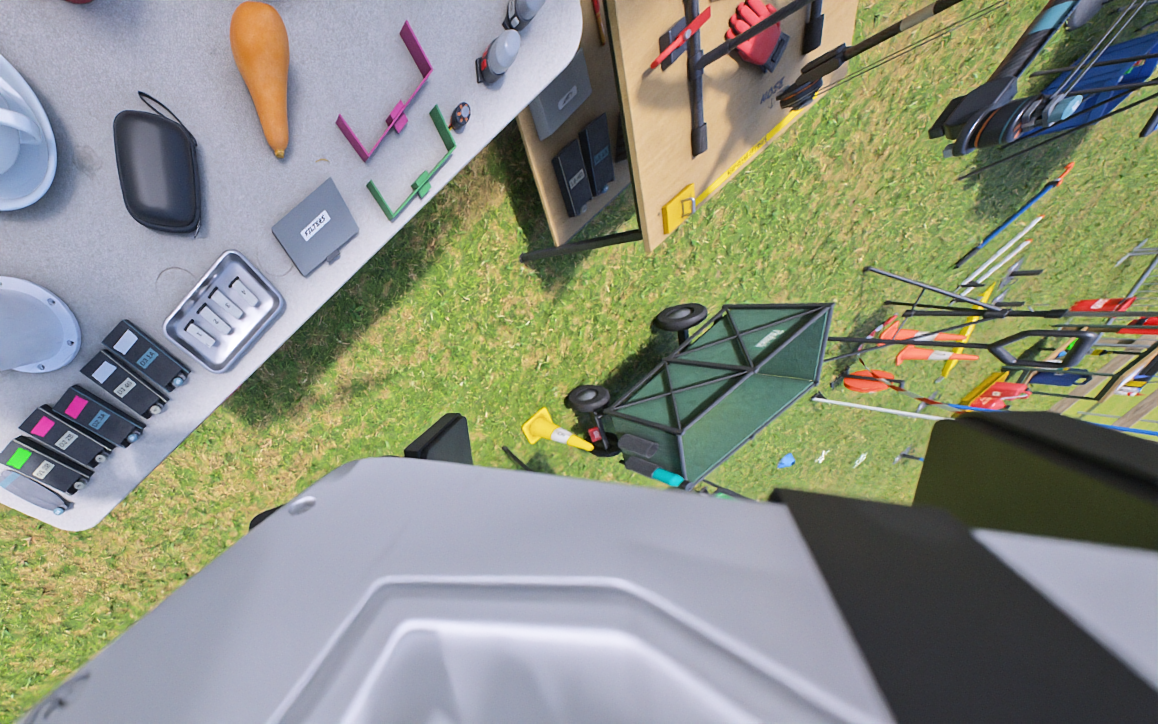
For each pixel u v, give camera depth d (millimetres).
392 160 414
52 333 355
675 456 1377
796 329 1248
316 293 452
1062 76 1889
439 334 1361
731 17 698
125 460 466
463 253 1249
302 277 438
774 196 1615
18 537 1178
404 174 425
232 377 464
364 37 358
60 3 287
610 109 1026
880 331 2525
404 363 1351
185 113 339
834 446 3210
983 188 2148
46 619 1348
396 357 1328
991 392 3796
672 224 867
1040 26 415
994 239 2477
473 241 1241
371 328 1260
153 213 334
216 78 336
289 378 1242
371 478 52
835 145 1600
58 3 287
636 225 1437
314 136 380
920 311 2055
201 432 1224
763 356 1261
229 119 352
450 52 386
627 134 756
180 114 338
